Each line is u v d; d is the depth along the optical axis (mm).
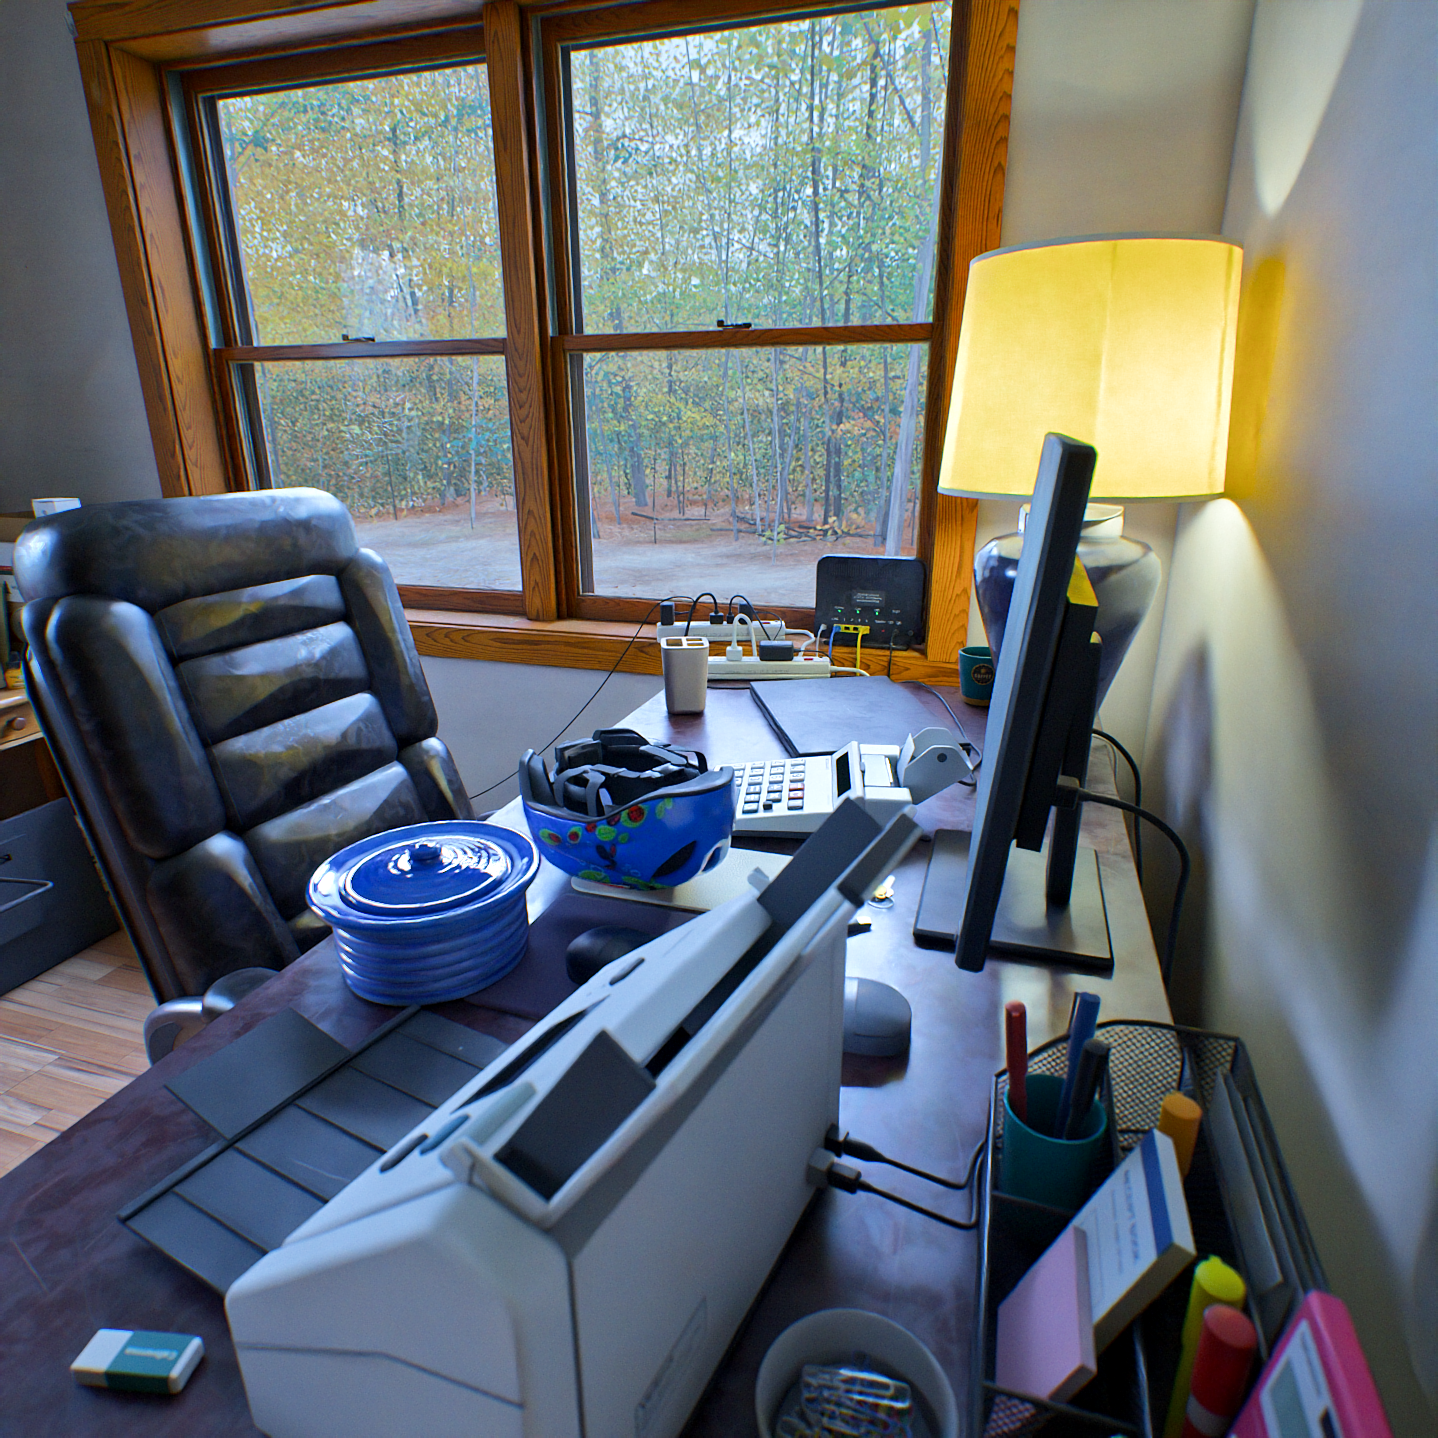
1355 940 679
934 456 1838
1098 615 1225
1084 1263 445
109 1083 1765
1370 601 713
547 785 928
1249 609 1071
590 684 2095
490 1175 332
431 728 1435
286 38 1951
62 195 2137
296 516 1251
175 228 2173
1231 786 1075
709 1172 416
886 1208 569
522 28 1824
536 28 1854
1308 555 874
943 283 1772
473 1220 320
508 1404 316
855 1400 424
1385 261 750
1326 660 798
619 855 866
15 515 2284
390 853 831
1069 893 899
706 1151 410
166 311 2171
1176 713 1453
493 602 2261
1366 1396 287
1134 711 1741
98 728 1010
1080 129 1491
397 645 1383
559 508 2116
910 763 1085
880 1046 702
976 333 1188
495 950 783
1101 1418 390
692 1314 423
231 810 1128
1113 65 1453
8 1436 443
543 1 1785
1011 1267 523
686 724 1482
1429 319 655
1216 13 1394
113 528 1032
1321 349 896
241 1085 633
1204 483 1140
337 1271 351
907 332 1784
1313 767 804
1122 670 1726
